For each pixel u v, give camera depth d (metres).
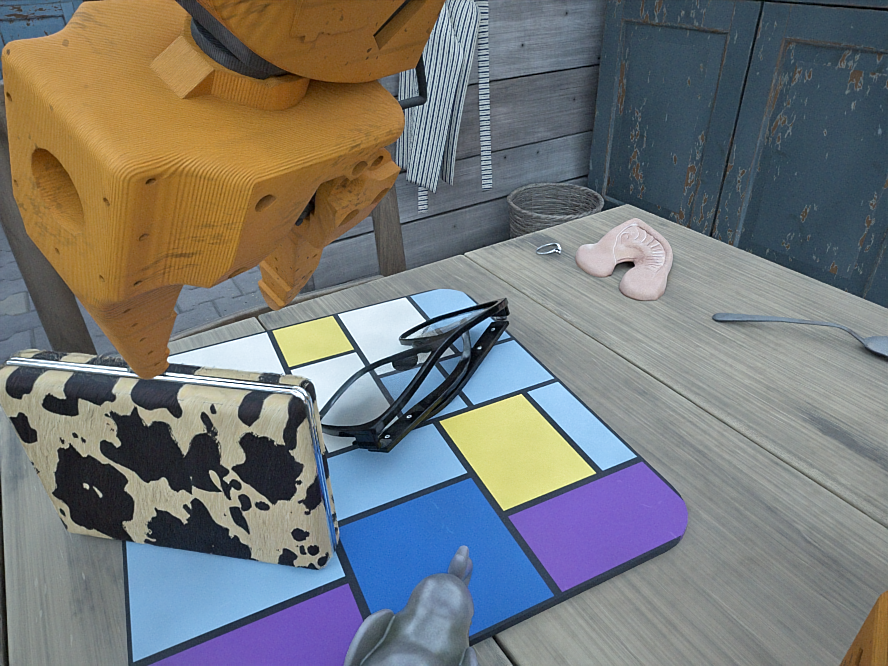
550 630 0.244
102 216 0.101
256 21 0.090
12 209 0.507
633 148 1.941
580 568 0.262
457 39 1.554
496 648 0.238
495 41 1.822
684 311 0.442
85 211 0.103
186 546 0.269
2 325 1.899
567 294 0.466
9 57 0.097
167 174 0.099
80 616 0.253
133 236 0.104
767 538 0.278
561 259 0.515
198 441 0.230
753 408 0.352
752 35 1.521
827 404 0.354
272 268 0.197
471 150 1.950
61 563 0.275
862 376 0.375
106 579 0.268
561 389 0.364
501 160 2.031
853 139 1.402
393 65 0.129
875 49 1.314
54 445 0.247
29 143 0.104
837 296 0.455
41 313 0.547
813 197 1.517
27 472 0.322
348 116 0.123
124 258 0.107
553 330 0.425
